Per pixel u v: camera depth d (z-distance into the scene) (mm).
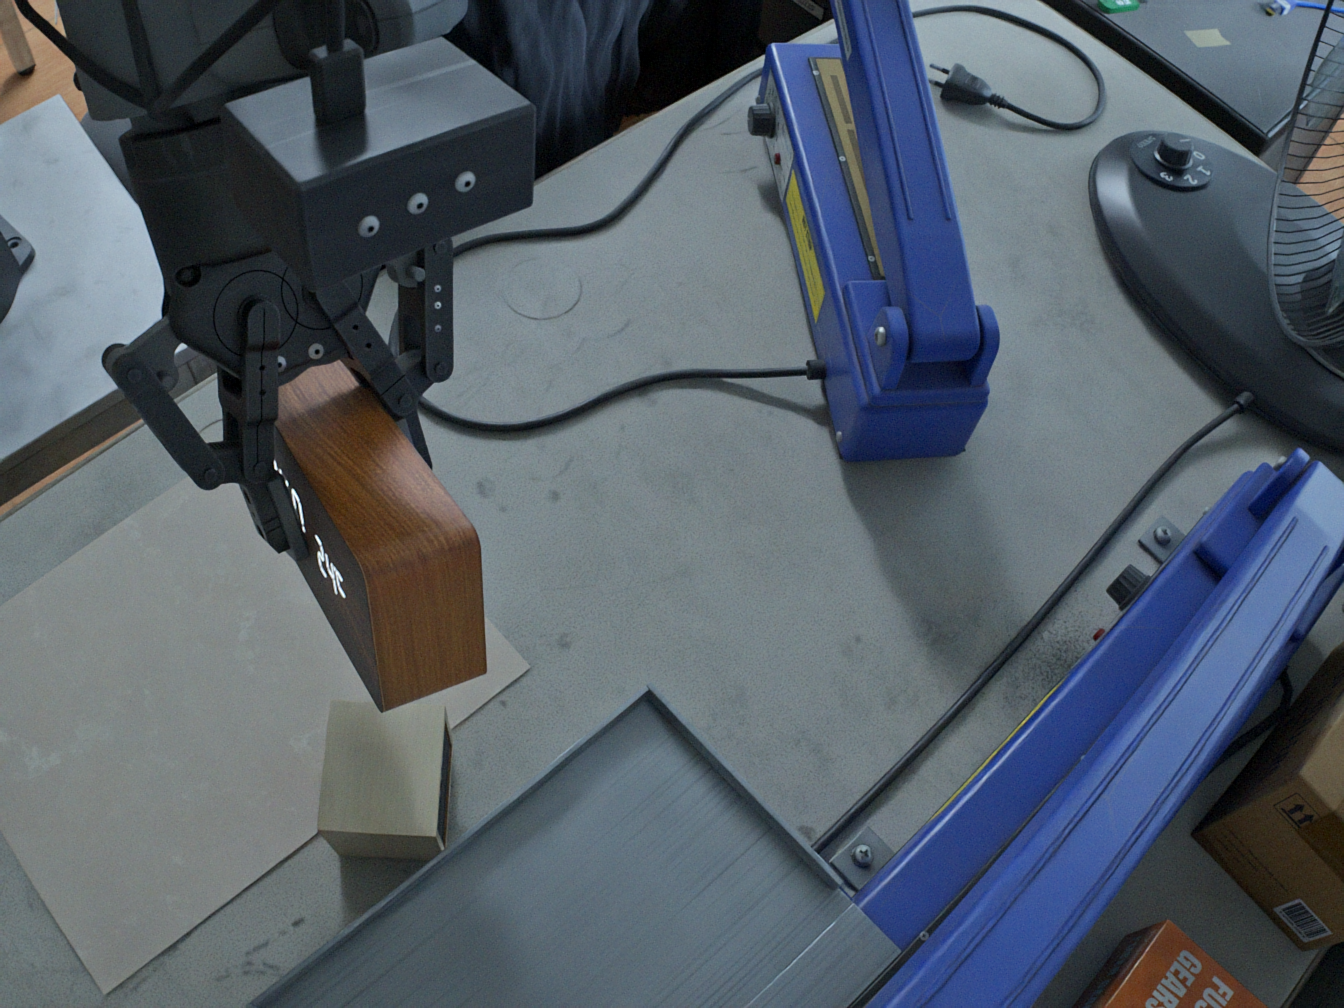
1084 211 821
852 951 481
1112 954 548
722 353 723
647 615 630
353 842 516
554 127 968
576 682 607
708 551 652
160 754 563
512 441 678
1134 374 746
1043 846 391
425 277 431
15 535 618
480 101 278
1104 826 402
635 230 770
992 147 846
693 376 707
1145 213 777
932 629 639
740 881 493
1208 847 577
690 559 649
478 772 577
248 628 603
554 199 778
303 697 587
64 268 947
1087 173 843
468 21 817
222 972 513
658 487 671
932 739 601
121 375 369
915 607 645
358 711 522
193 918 523
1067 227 810
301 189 249
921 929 490
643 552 649
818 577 650
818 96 759
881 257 639
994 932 366
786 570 650
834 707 611
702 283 751
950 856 508
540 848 494
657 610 632
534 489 663
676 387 707
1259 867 548
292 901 535
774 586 645
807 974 474
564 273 746
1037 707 577
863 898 498
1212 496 701
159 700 578
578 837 498
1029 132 860
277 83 354
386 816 500
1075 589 659
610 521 657
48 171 1004
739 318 739
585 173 793
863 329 643
